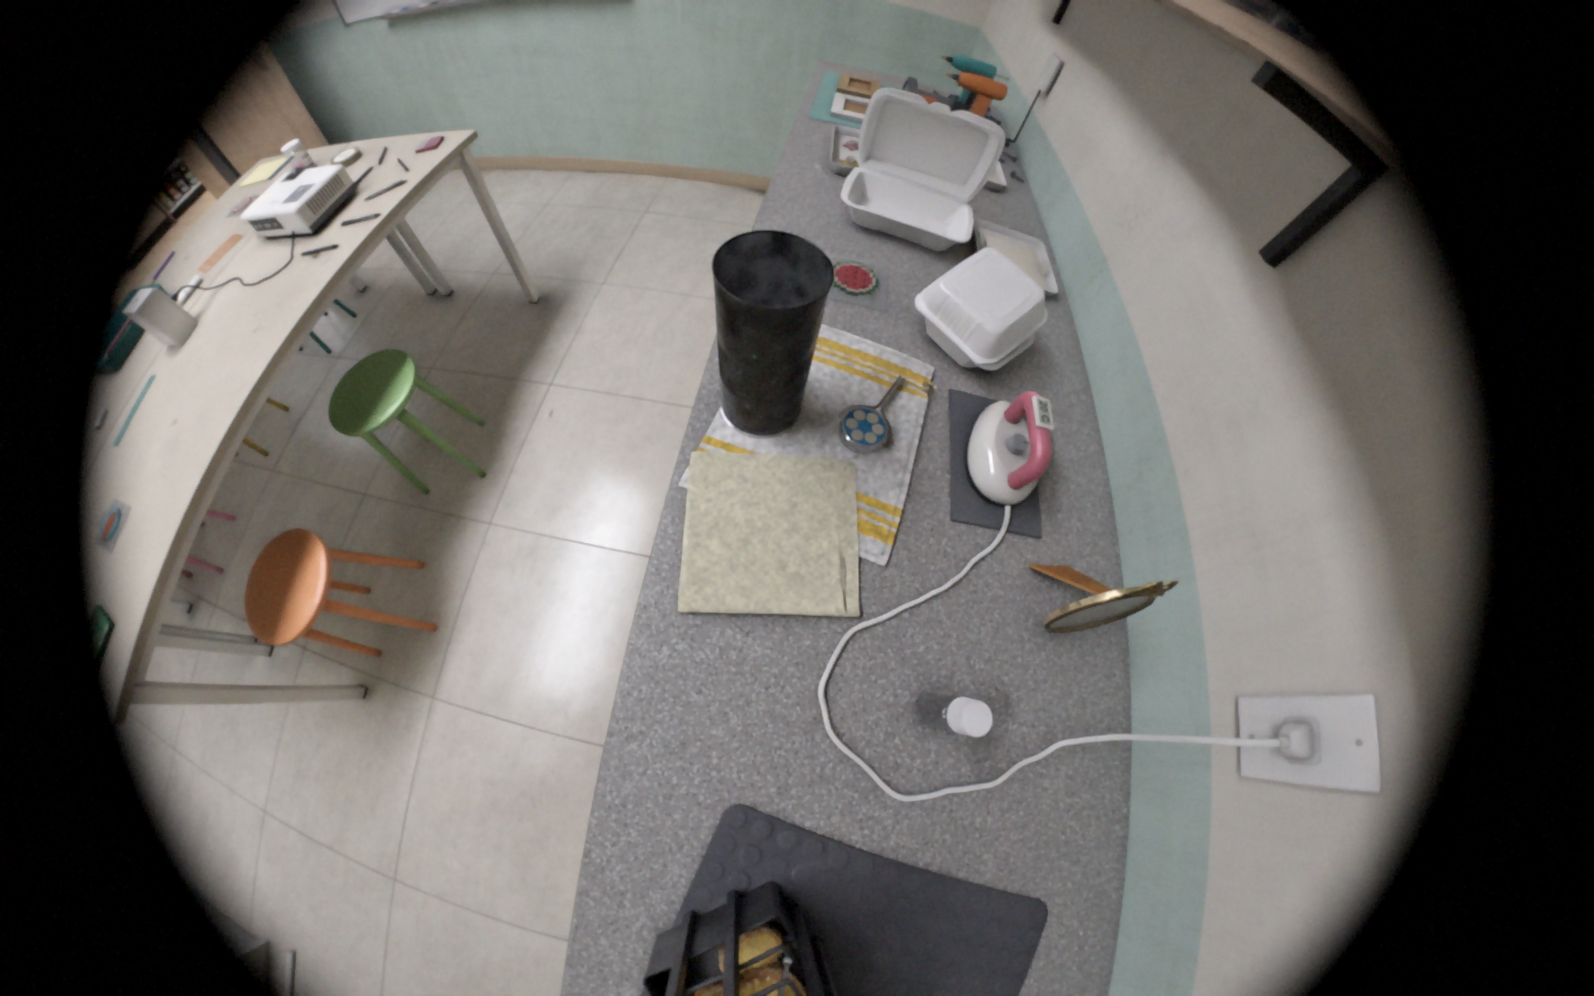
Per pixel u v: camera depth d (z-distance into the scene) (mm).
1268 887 207
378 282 1606
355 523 1208
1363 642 200
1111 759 392
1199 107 361
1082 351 625
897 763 374
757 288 382
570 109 1696
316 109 1460
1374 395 208
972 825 358
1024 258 683
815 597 416
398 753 987
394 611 1132
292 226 706
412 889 851
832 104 852
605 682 1157
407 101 1547
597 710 1126
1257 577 305
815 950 287
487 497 1308
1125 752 396
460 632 1145
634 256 1787
